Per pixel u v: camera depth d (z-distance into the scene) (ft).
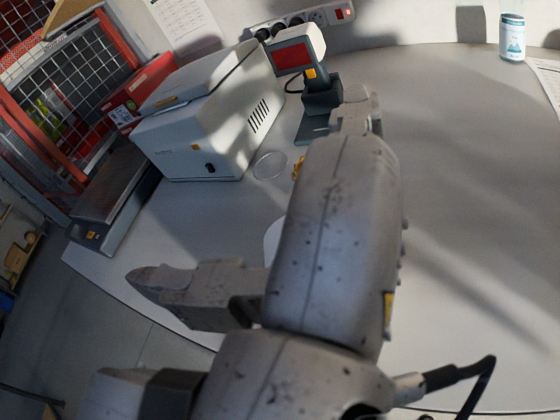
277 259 0.267
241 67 1.365
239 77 1.361
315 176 0.287
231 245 1.214
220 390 0.175
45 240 11.125
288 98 1.864
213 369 0.202
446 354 0.610
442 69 1.407
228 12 2.029
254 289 0.312
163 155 1.503
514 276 0.629
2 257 9.590
